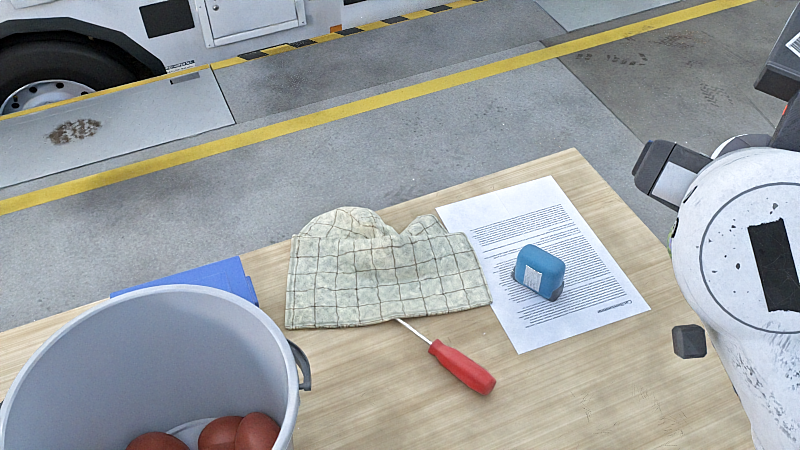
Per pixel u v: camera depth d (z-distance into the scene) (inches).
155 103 106.12
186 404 35.94
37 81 108.99
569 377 38.59
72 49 107.97
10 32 101.47
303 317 41.29
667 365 38.97
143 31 109.43
